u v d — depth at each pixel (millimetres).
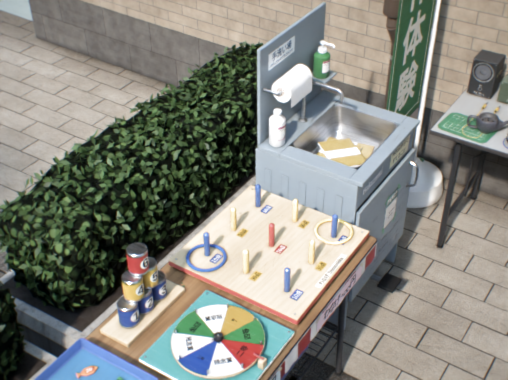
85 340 2468
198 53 4968
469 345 3441
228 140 3374
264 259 2772
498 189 4270
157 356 2439
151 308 2592
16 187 4329
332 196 3089
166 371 2392
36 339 3024
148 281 2536
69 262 2744
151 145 3132
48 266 2803
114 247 2931
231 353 2416
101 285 2925
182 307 2642
